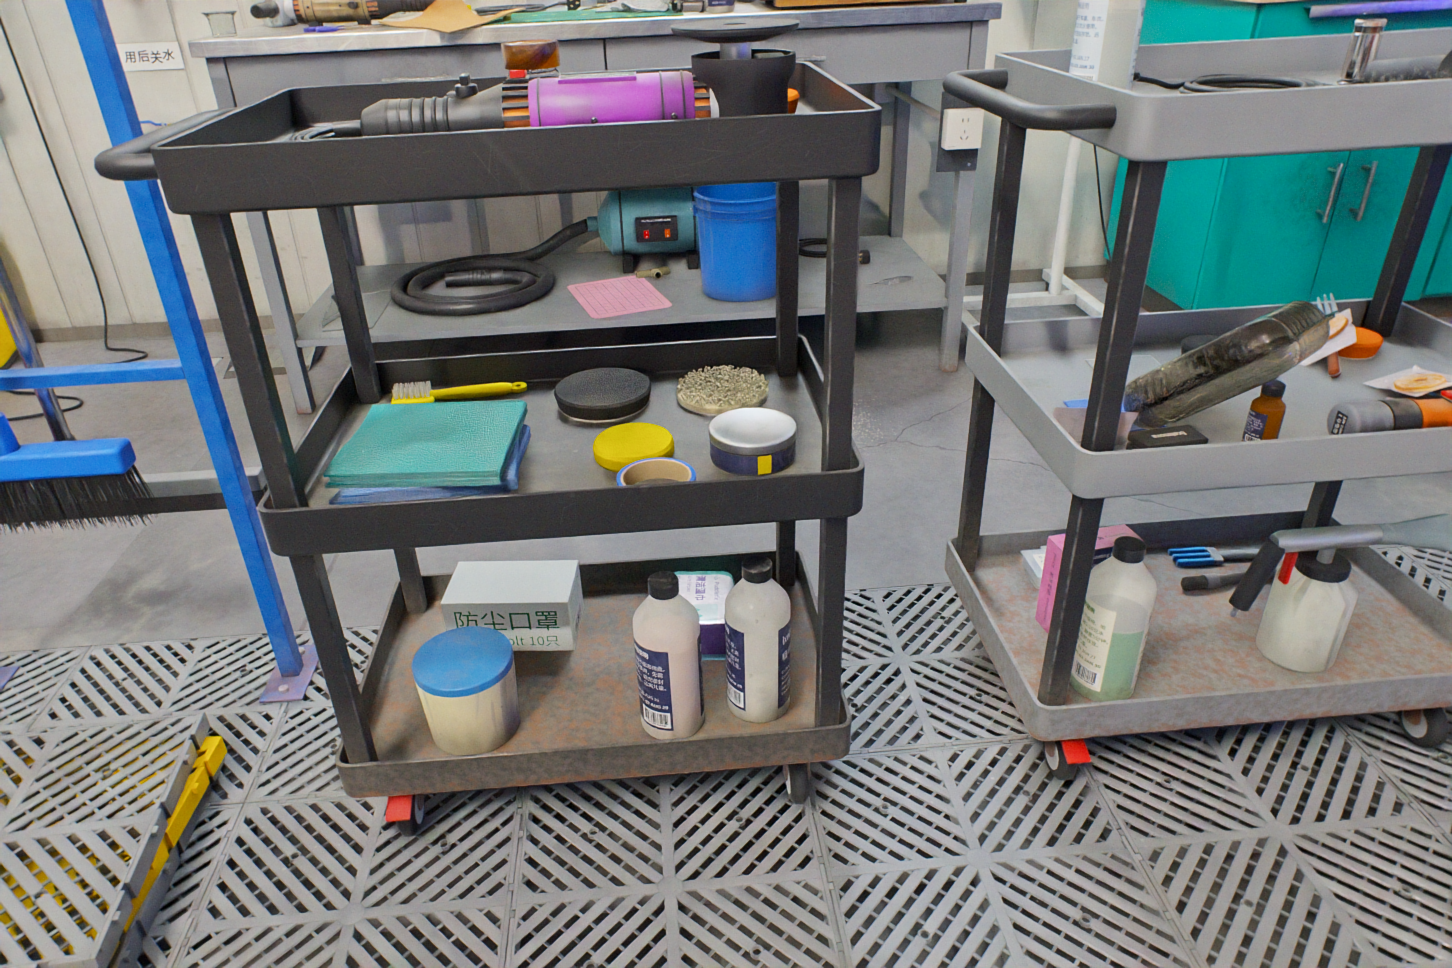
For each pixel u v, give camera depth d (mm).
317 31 2136
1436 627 1410
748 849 1303
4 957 1131
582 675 1406
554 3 2477
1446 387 1241
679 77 911
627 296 2636
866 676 1556
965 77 1146
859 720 1469
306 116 1219
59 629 1740
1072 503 1136
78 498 1354
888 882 1214
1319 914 1151
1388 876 1228
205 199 863
